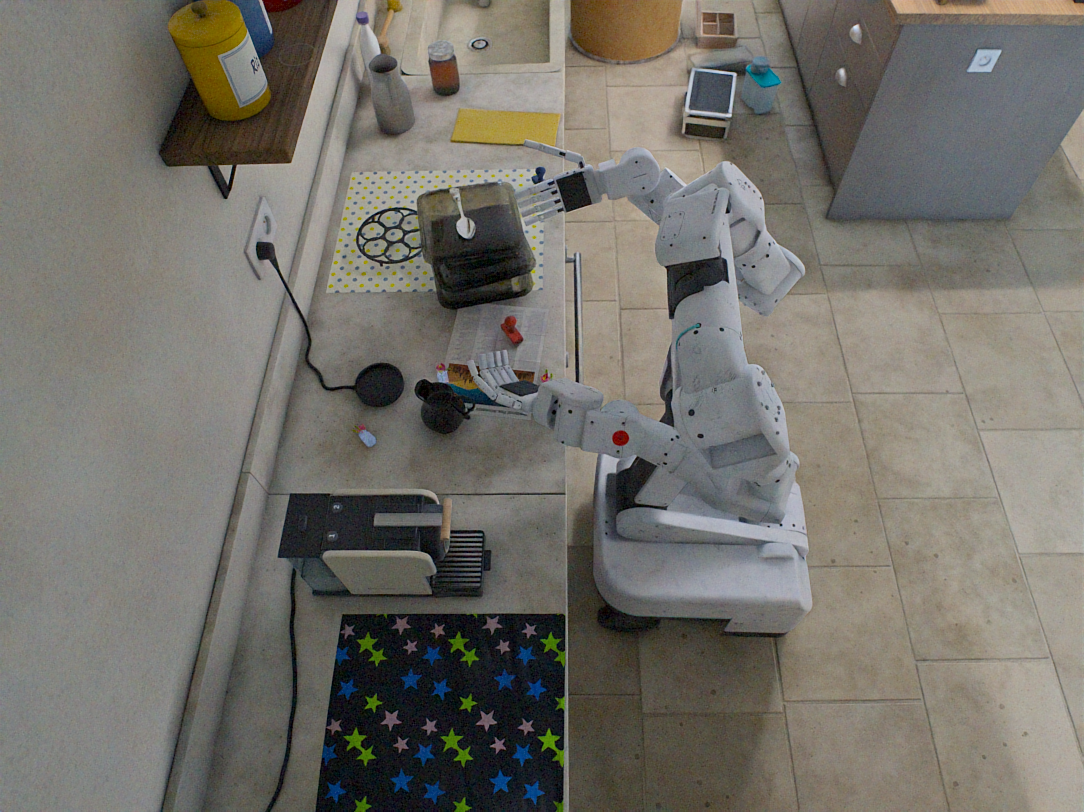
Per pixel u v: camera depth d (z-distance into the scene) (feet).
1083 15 7.474
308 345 5.437
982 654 7.043
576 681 7.026
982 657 7.028
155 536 3.604
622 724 6.815
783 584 6.206
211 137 3.673
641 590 6.213
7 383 2.630
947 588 7.390
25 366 2.722
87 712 3.053
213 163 3.686
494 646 4.293
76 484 3.012
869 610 7.299
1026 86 8.251
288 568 4.572
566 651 4.272
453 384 5.252
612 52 11.863
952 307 9.244
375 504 3.992
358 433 5.064
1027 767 6.513
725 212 3.710
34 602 2.754
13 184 2.657
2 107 2.596
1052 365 8.755
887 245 9.812
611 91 11.642
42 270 2.814
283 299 5.302
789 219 10.100
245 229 4.664
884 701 6.860
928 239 9.852
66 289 2.956
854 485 8.009
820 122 10.243
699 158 10.777
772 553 6.284
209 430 4.176
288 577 4.542
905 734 6.693
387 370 5.255
